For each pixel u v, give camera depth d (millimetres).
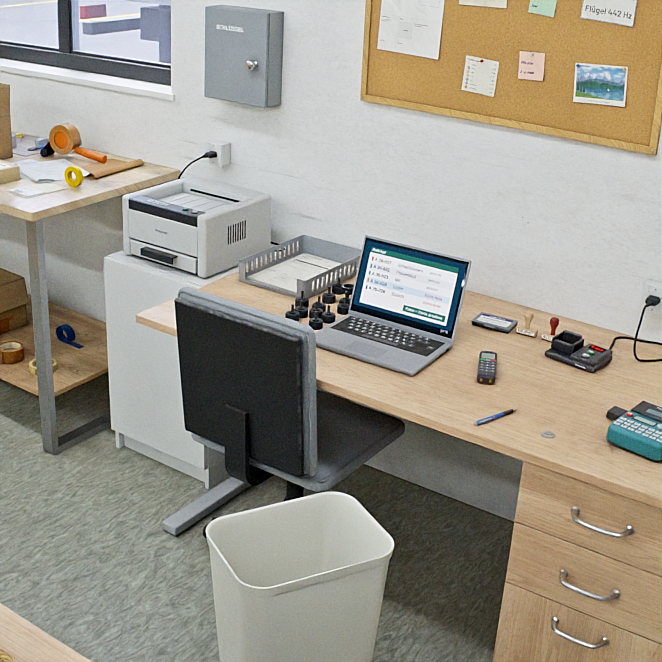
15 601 2787
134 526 3159
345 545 2507
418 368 2549
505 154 2901
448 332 2702
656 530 2107
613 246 2795
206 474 3360
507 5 2743
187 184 3411
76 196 3296
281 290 3005
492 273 3046
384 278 2796
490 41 2806
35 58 4093
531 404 2426
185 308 2568
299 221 3413
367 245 2821
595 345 2681
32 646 1571
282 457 2571
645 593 2168
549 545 2279
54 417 3472
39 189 3350
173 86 3554
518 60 2776
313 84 3210
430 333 2729
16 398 3898
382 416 2933
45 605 2780
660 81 2559
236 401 2591
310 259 3267
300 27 3172
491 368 2543
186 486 3388
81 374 3626
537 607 2351
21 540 3054
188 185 3410
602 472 2147
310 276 3124
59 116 3949
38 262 3228
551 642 2358
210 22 3257
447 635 2750
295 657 2259
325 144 3255
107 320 3384
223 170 3538
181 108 3564
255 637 2196
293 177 3370
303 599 2192
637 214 2726
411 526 3232
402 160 3108
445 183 3045
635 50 2578
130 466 3486
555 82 2734
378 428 2871
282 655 2237
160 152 3688
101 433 3684
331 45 3126
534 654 2399
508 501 3266
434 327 2722
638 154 2673
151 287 3208
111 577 2916
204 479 3413
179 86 3538
